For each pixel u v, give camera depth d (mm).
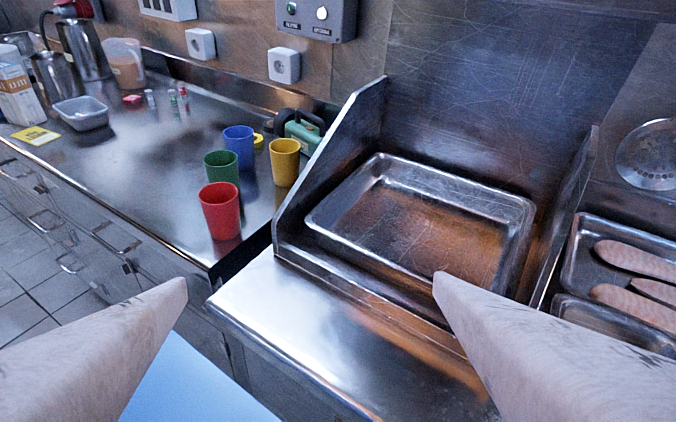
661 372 62
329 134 653
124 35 1412
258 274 629
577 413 57
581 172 510
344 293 592
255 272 632
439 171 775
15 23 1905
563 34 563
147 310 96
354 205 773
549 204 690
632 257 667
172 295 112
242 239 696
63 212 1105
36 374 64
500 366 80
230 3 1039
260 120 1119
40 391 61
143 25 1313
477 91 678
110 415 77
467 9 619
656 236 687
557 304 521
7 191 1887
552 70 595
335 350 521
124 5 1316
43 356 70
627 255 671
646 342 498
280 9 873
